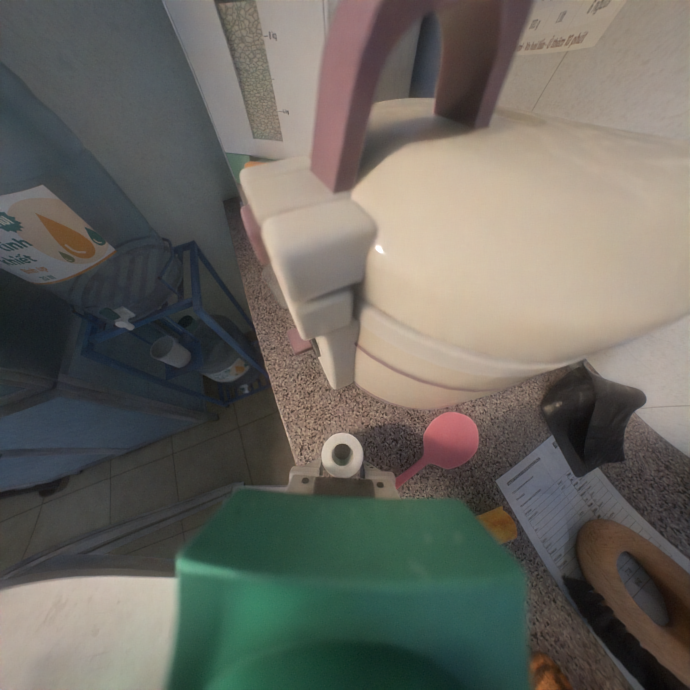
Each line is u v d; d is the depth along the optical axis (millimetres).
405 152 75
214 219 628
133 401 584
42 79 308
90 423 561
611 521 193
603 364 293
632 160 70
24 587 212
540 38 226
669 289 60
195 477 933
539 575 185
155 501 873
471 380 126
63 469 756
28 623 200
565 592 178
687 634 162
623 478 225
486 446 257
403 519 61
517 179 62
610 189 60
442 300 76
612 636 156
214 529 52
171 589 211
